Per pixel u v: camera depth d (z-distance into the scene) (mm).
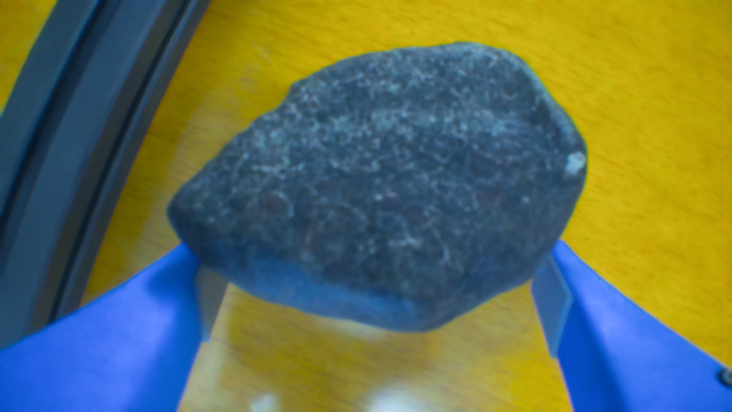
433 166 85
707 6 232
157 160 204
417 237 76
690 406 63
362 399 198
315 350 199
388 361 200
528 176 86
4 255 163
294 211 79
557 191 86
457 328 204
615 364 72
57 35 167
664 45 227
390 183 82
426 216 78
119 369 66
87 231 183
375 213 78
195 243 82
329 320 201
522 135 92
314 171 83
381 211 78
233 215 80
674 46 227
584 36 223
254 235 78
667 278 212
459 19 220
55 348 68
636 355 74
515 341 204
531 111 96
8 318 154
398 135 89
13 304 154
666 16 229
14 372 62
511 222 81
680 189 218
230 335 198
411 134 90
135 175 203
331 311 79
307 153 85
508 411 201
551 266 99
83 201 170
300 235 78
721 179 220
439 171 85
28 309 155
